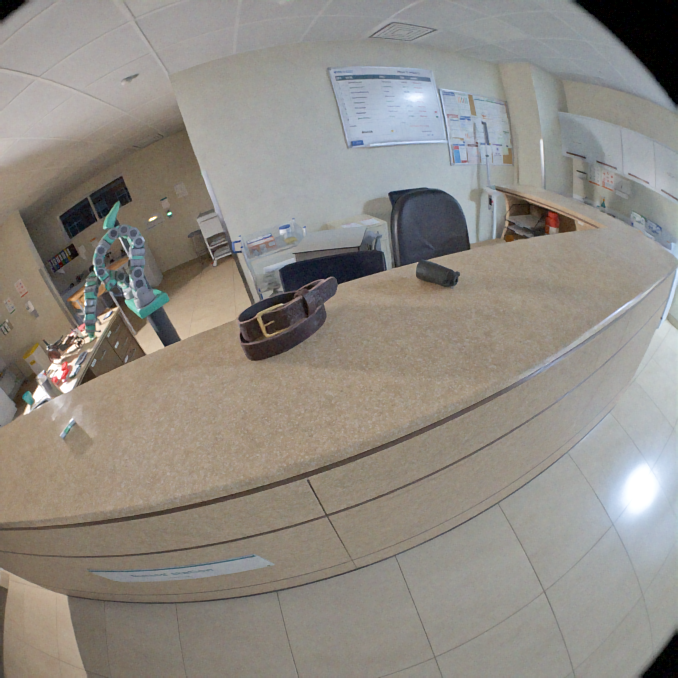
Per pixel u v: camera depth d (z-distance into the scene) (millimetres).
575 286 445
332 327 533
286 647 894
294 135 2039
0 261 2578
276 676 777
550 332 378
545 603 656
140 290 1789
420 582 1000
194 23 708
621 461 908
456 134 2142
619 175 1234
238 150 2033
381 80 1719
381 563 1125
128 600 1015
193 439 412
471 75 1609
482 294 501
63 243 4290
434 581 981
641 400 1050
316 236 1938
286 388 445
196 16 632
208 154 1992
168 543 485
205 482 351
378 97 1849
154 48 838
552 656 409
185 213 4809
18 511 355
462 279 556
